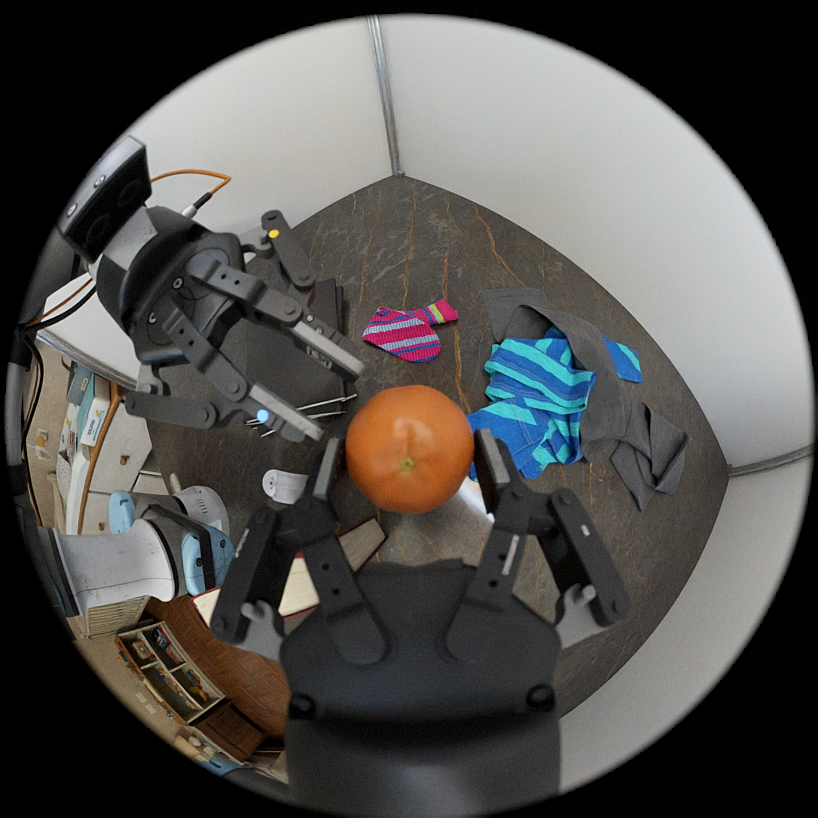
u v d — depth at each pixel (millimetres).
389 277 451
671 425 325
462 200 509
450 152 398
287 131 268
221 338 110
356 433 117
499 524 83
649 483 318
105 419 407
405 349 406
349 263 469
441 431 110
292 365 380
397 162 516
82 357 223
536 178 330
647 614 260
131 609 632
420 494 114
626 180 188
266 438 394
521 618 56
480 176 419
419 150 440
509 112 211
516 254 452
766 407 136
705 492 300
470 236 470
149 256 62
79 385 326
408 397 116
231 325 114
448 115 289
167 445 408
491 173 392
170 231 65
